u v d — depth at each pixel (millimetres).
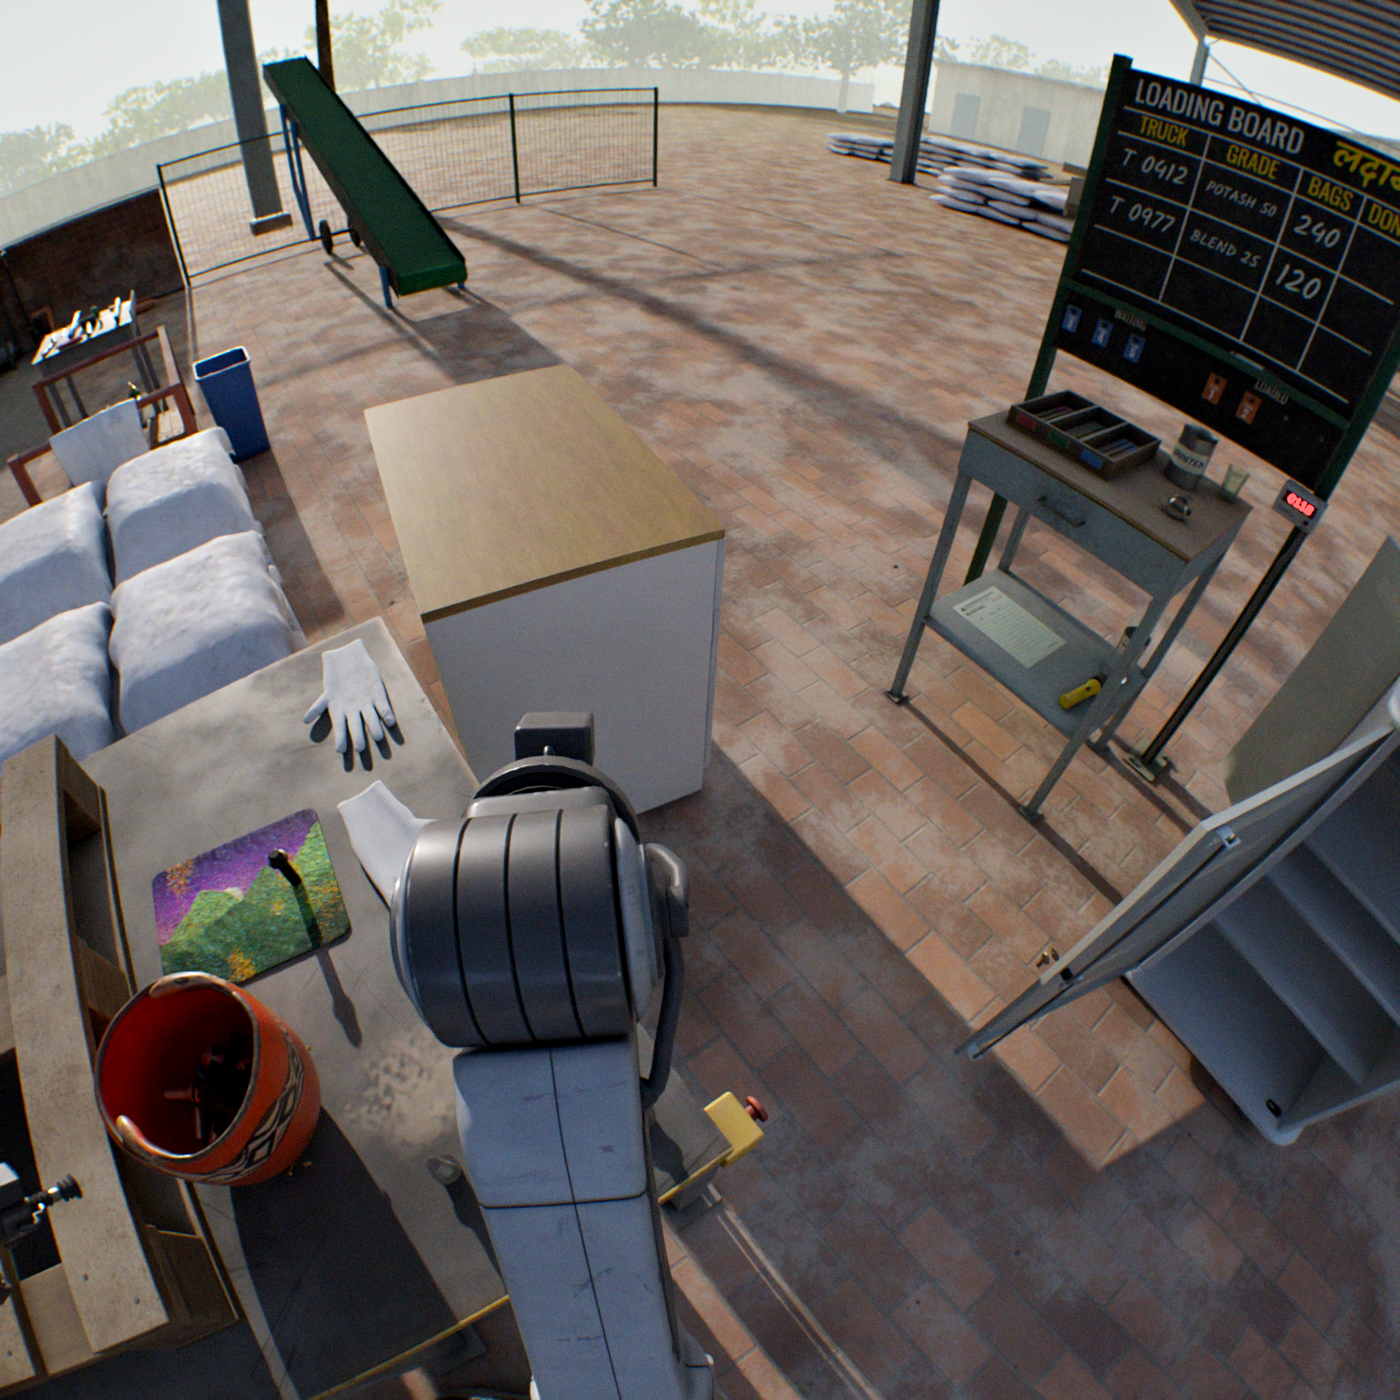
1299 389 1239
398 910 174
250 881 827
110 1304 381
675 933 200
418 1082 688
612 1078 181
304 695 1047
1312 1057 1334
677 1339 194
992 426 1536
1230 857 990
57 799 724
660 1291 181
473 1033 174
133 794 903
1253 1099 1285
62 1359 342
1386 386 1066
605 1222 175
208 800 907
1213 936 1576
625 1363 177
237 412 3053
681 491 1434
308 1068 605
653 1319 178
